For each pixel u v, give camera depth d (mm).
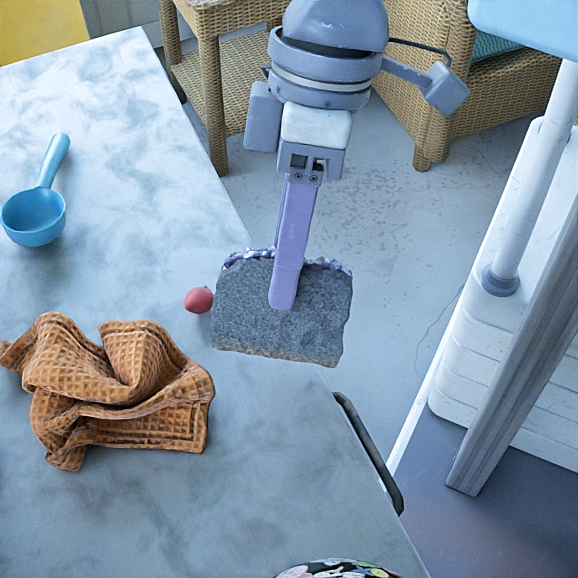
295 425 571
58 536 511
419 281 1737
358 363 1603
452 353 1139
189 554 507
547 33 291
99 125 771
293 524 522
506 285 972
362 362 1605
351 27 435
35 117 778
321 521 524
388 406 1540
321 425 571
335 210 1865
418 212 1865
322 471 548
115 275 655
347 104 457
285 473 547
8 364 580
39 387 539
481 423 1014
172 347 589
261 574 499
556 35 290
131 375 546
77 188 717
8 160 739
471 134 2037
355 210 1866
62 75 819
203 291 620
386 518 525
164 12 1852
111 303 637
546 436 1186
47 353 539
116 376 578
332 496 536
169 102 793
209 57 1632
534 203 867
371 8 432
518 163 1128
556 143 801
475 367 1129
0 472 539
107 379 539
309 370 601
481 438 1044
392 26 1724
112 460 549
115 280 652
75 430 534
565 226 745
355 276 1744
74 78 816
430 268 1760
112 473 543
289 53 444
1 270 656
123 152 747
